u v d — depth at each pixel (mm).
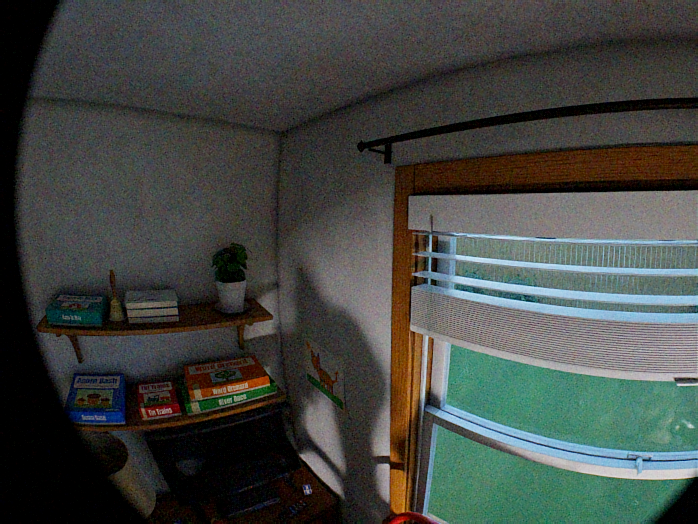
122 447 389
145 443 547
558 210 415
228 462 732
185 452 597
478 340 506
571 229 398
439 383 688
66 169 461
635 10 270
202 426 709
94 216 571
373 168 784
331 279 901
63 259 437
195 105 786
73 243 484
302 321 1038
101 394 394
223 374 805
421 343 676
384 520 650
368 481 755
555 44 437
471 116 584
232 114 927
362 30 468
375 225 768
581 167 415
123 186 678
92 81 410
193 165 918
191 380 696
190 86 630
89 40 258
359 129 836
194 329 710
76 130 488
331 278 901
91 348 478
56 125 402
